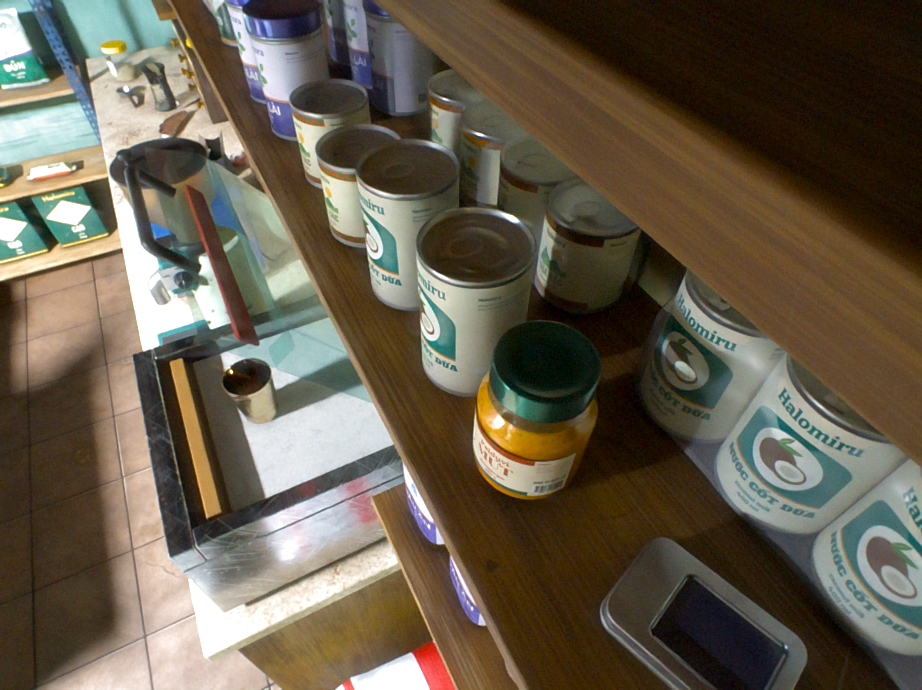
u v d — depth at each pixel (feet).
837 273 0.204
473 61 0.384
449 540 1.098
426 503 1.182
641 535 1.105
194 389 3.189
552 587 1.038
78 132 8.338
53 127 8.149
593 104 0.290
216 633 3.004
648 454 1.224
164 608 5.750
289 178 1.914
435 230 1.167
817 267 0.210
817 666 0.956
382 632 4.159
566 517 1.128
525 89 0.340
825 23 0.314
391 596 3.713
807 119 0.240
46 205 8.209
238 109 2.232
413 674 3.614
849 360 0.211
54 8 7.262
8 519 6.354
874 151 0.223
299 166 1.963
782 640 0.927
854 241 0.195
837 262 0.202
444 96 1.777
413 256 1.362
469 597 1.859
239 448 2.908
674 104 0.249
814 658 0.964
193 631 5.612
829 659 0.963
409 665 3.682
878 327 0.197
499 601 1.021
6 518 6.362
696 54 0.283
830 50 0.289
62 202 8.284
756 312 0.242
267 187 1.880
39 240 8.494
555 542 1.094
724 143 0.230
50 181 7.880
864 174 0.212
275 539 2.733
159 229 4.136
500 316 1.129
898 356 0.194
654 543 1.032
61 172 7.904
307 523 2.770
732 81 0.264
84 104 7.329
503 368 0.954
